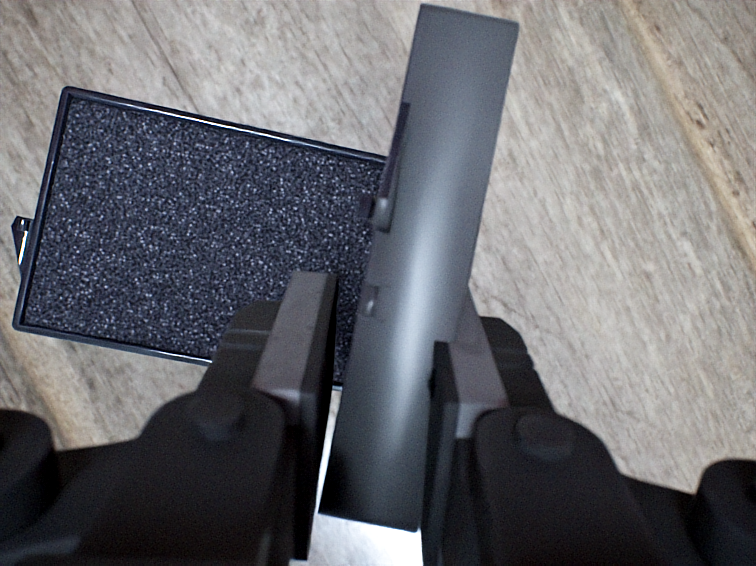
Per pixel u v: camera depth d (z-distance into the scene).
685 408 0.190
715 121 0.191
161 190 0.165
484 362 0.071
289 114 0.179
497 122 0.076
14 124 0.172
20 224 0.158
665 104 0.189
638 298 0.188
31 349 0.173
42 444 0.050
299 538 0.069
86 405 0.174
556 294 0.186
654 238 0.189
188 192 0.165
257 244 0.167
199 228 0.166
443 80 0.076
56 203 0.162
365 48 0.181
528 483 0.050
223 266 0.166
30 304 0.162
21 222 0.158
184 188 0.166
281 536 0.058
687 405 0.190
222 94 0.177
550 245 0.186
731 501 0.050
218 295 0.166
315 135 0.180
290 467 0.059
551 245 0.186
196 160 0.166
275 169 0.168
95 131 0.163
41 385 0.173
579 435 0.057
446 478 0.066
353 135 0.181
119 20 0.175
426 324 0.075
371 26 0.181
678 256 0.190
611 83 0.188
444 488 0.066
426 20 0.076
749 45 0.192
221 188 0.166
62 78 0.173
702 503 0.051
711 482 0.052
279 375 0.065
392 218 0.076
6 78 0.172
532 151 0.185
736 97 0.191
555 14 0.186
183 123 0.166
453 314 0.075
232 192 0.166
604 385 0.187
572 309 0.187
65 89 0.161
